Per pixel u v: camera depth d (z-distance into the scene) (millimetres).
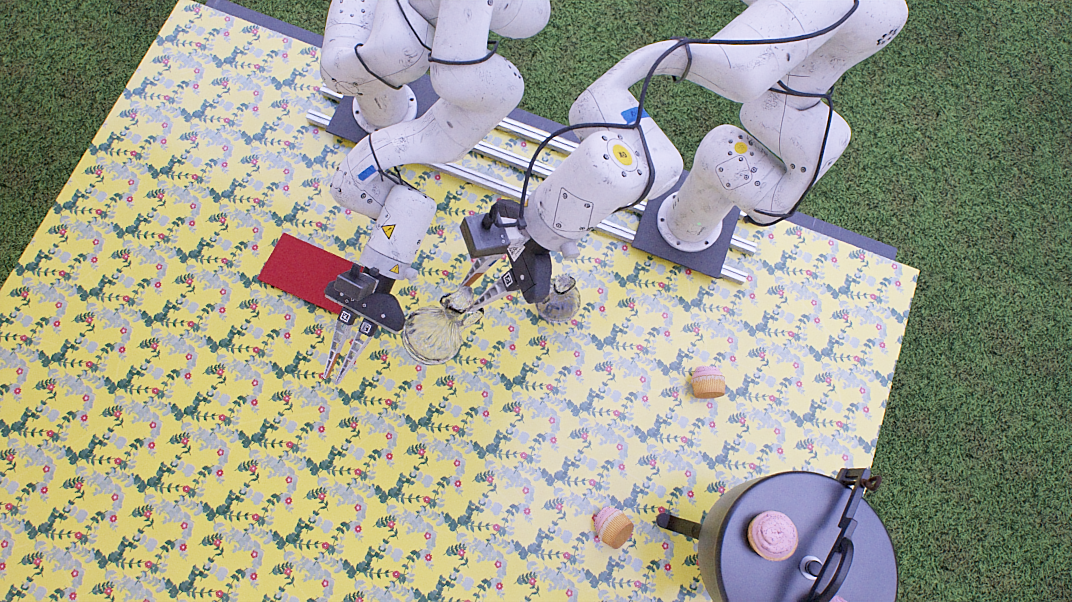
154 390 1264
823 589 872
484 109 972
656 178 737
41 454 1228
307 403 1271
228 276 1324
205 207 1357
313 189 1377
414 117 1392
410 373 1294
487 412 1283
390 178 1040
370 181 1054
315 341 1301
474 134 1010
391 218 1035
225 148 1390
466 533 1228
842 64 918
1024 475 2161
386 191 1076
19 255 2186
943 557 2087
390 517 1229
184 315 1301
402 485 1243
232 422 1257
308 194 1373
